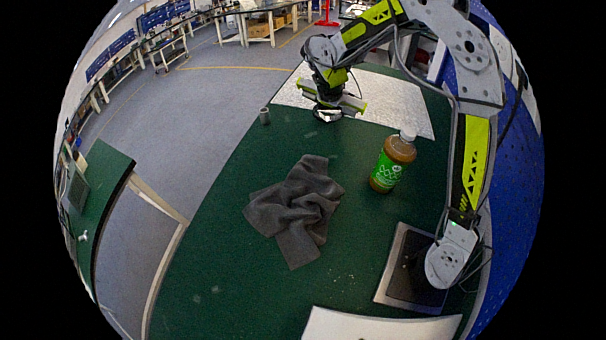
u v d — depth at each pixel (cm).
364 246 35.6
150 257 101.3
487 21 8.7
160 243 108.9
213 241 36.6
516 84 7.6
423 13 11.0
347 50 25.4
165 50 437.6
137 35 404.7
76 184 38.4
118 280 81.7
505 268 14.5
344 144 52.0
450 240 19.0
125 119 210.6
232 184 45.1
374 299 27.7
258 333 25.6
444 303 25.0
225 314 27.5
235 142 164.7
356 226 38.2
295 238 36.5
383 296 27.8
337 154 49.9
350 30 21.5
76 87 174.2
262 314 28.1
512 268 10.7
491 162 14.6
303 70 78.6
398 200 41.3
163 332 21.5
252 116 185.6
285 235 37.5
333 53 27.5
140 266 95.5
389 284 28.7
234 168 48.0
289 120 58.4
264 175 46.5
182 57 341.3
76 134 176.6
